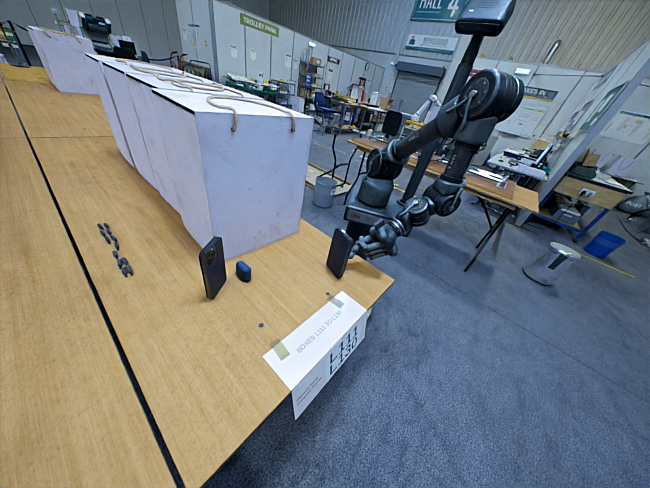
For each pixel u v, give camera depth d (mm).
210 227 605
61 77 1920
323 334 561
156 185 939
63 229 679
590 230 3929
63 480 308
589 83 5568
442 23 10613
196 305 560
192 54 7362
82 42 1909
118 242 679
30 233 643
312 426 981
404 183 4075
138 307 527
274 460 873
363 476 884
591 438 1157
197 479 332
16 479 301
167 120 544
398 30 11839
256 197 655
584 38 8198
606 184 2969
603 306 2135
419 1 10827
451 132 644
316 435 959
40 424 346
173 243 720
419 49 11498
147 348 461
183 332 501
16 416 348
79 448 334
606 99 2851
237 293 612
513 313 1816
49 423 349
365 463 916
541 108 6226
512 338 1601
